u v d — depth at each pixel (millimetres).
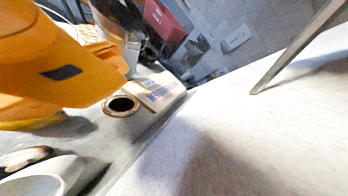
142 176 118
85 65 60
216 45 1396
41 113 101
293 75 138
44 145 134
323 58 135
